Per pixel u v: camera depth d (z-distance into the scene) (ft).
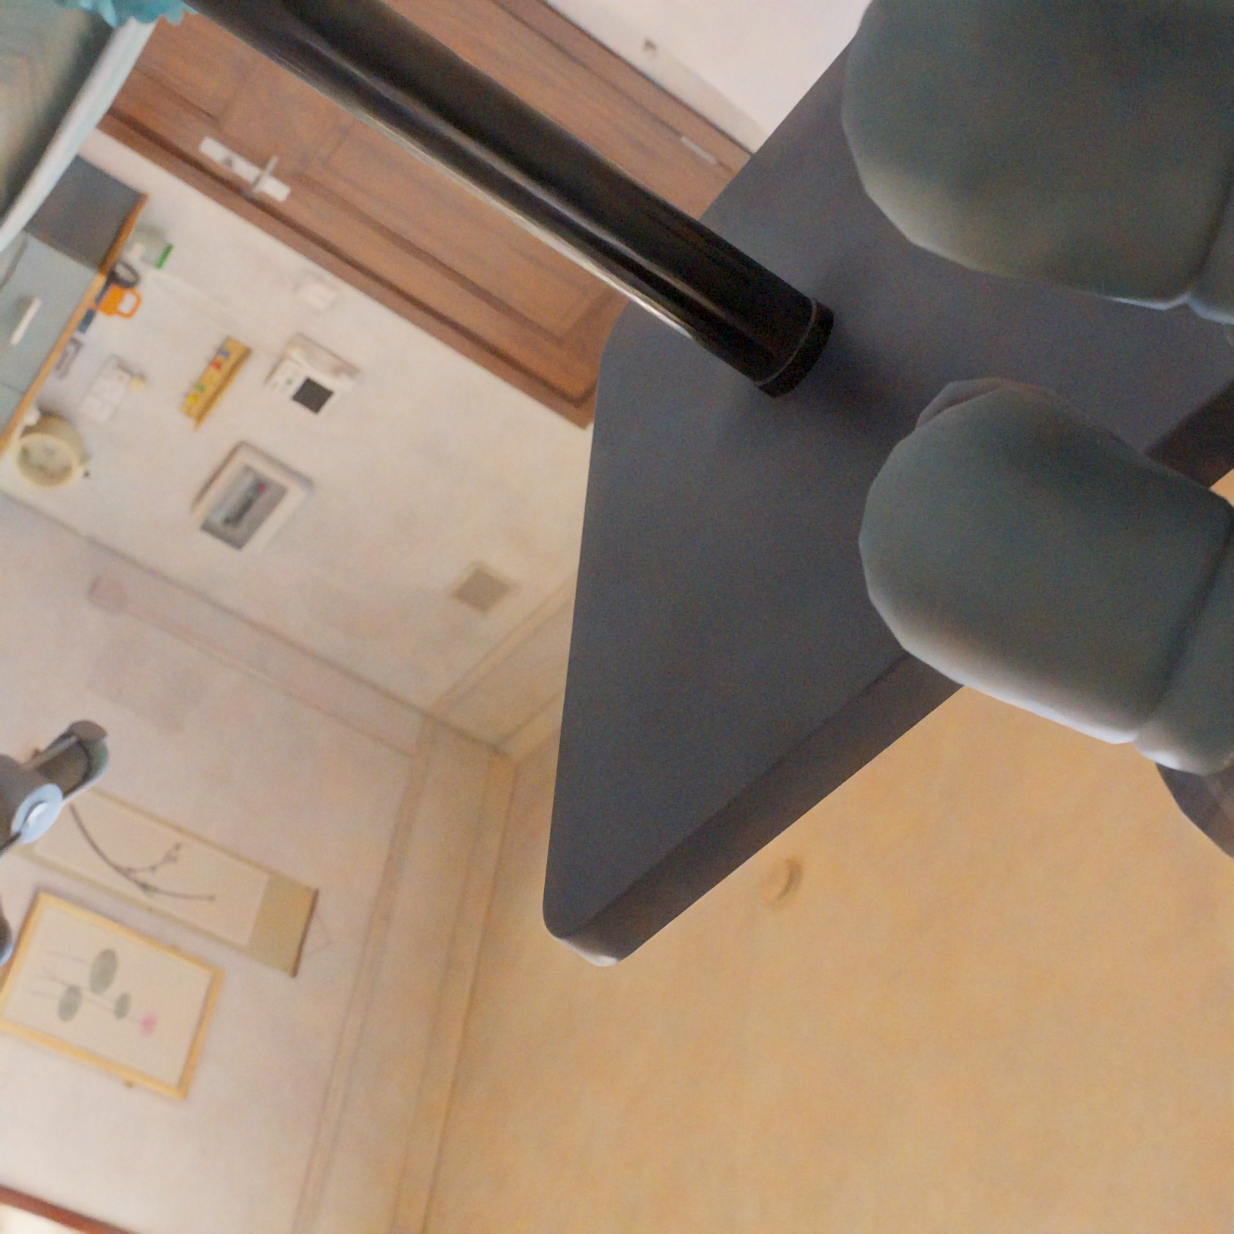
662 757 0.501
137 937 15.314
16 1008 14.358
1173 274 0.253
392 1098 16.103
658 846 0.475
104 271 13.411
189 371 15.551
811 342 0.547
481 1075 15.910
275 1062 15.572
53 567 16.907
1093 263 0.257
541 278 14.342
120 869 15.630
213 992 15.482
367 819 17.615
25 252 13.313
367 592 17.491
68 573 16.976
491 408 15.455
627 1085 13.557
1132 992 9.413
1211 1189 8.330
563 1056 14.713
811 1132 11.244
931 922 11.250
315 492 16.511
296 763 17.443
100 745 1.698
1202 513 0.275
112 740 16.292
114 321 15.217
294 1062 15.686
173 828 16.183
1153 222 0.246
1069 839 10.484
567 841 0.529
